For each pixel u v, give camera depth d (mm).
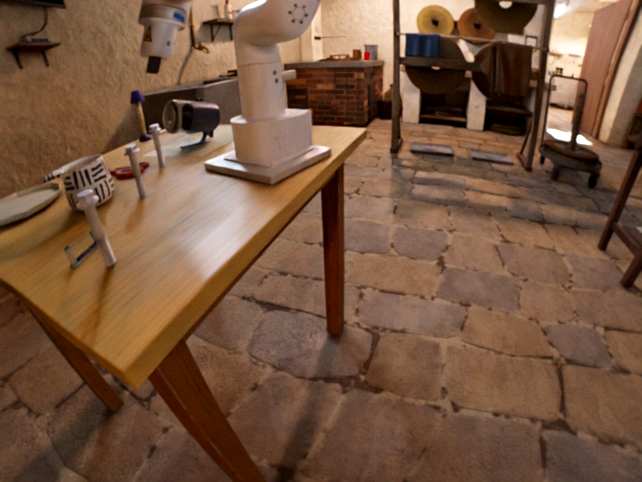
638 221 1695
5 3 1065
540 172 2531
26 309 1202
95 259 334
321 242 1680
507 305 1180
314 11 402
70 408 796
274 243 1684
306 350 1071
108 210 456
